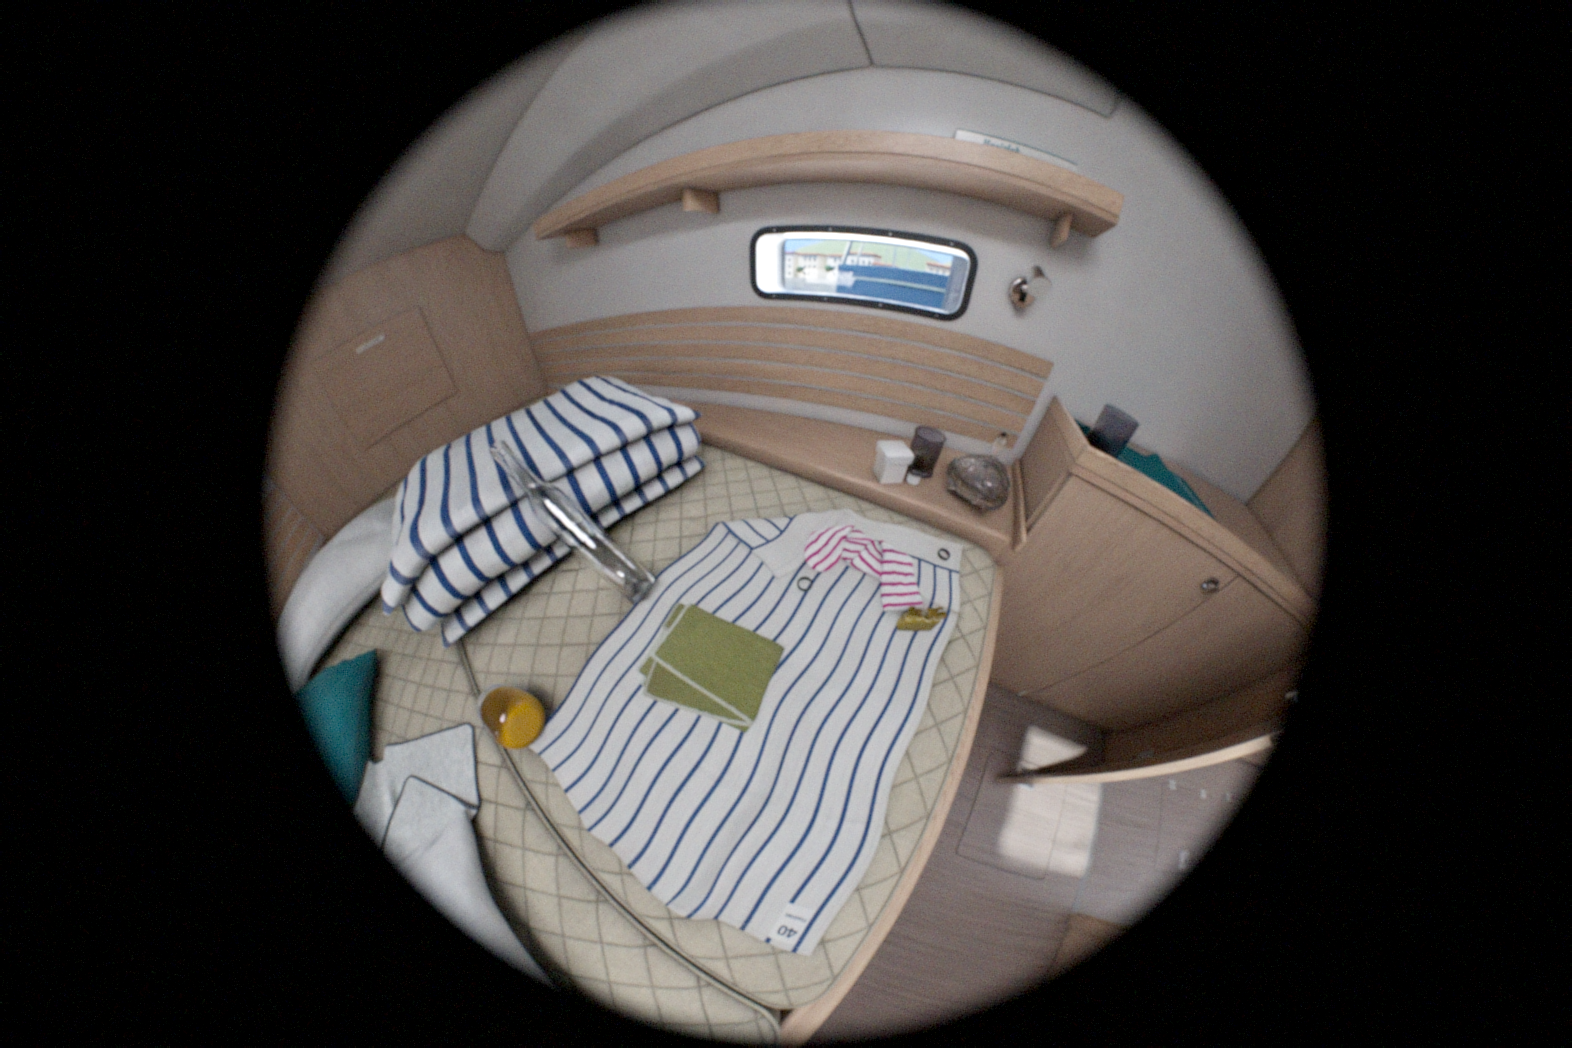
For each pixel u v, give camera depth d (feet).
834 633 1.214
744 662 1.082
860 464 2.244
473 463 1.102
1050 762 2.128
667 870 0.518
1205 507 1.038
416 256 1.151
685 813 0.675
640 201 1.434
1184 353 1.033
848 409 2.636
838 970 0.299
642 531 1.619
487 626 1.058
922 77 0.623
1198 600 0.965
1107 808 1.491
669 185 1.238
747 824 0.651
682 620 1.192
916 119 0.864
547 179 1.264
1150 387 1.358
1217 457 1.253
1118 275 1.019
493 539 0.971
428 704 0.686
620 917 0.374
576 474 1.263
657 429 1.546
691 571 1.420
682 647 1.110
